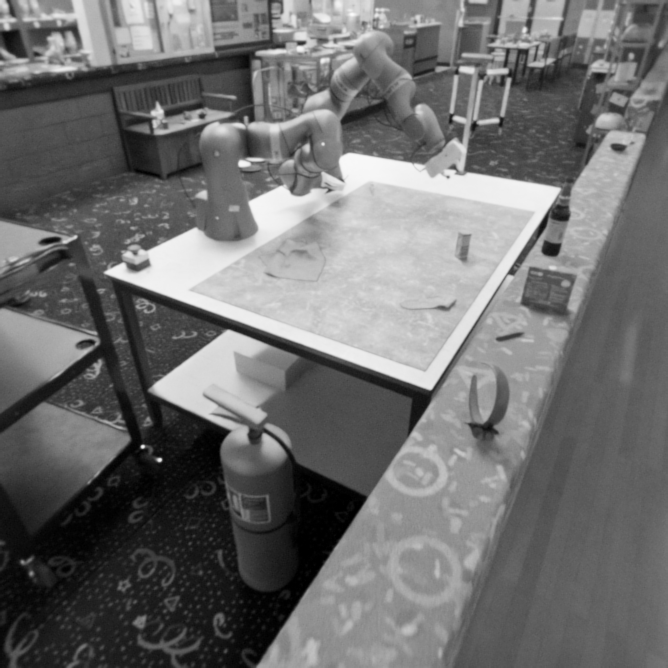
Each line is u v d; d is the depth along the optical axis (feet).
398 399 7.060
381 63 7.118
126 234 13.501
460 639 3.539
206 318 5.645
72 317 10.134
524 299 4.954
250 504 4.728
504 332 4.585
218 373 7.505
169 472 6.936
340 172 8.861
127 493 6.646
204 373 7.503
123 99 16.780
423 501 3.077
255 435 4.584
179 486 6.744
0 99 13.861
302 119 6.442
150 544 6.044
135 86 16.987
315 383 7.332
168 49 17.343
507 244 6.912
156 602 5.478
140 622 5.305
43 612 5.383
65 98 15.355
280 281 6.009
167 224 14.080
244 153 6.697
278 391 7.182
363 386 7.284
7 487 5.941
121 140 17.407
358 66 7.597
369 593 2.609
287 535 5.223
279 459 4.593
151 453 7.214
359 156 10.452
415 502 3.071
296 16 37.270
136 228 13.836
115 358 5.867
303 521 6.316
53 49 15.449
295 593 5.568
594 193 7.688
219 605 5.455
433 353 4.852
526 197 8.485
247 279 6.044
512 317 4.794
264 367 7.144
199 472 6.939
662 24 18.068
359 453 6.241
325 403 6.983
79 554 5.932
